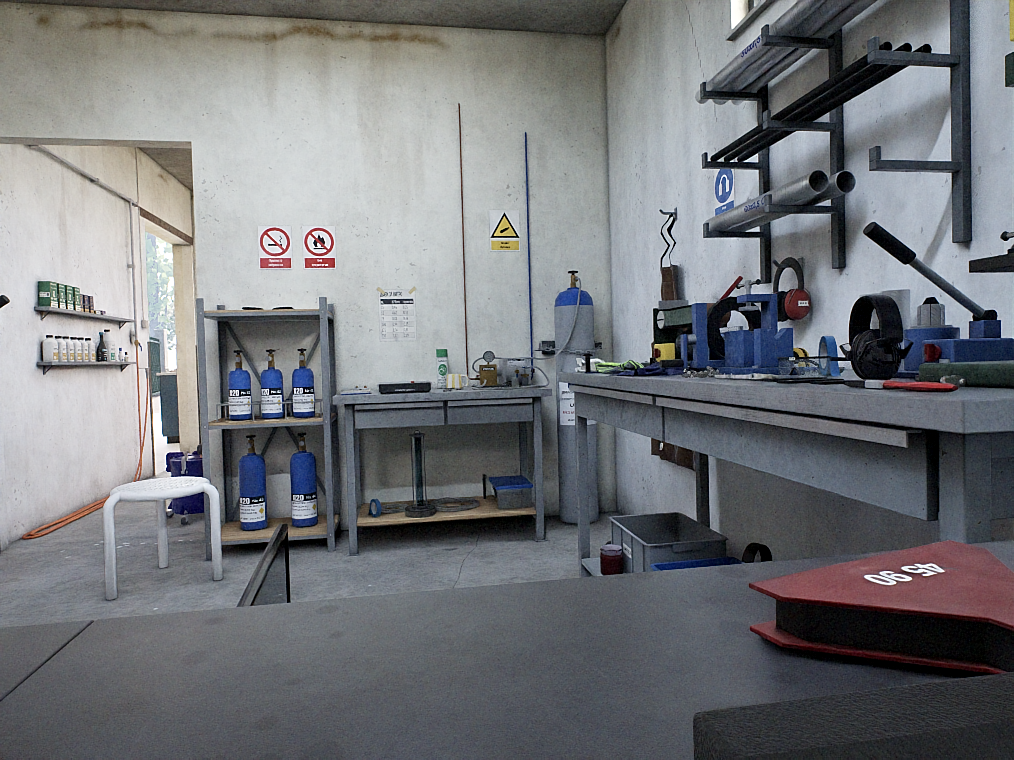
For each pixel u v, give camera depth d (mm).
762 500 2356
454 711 151
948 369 995
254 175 3589
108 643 194
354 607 217
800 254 2089
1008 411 749
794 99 2094
